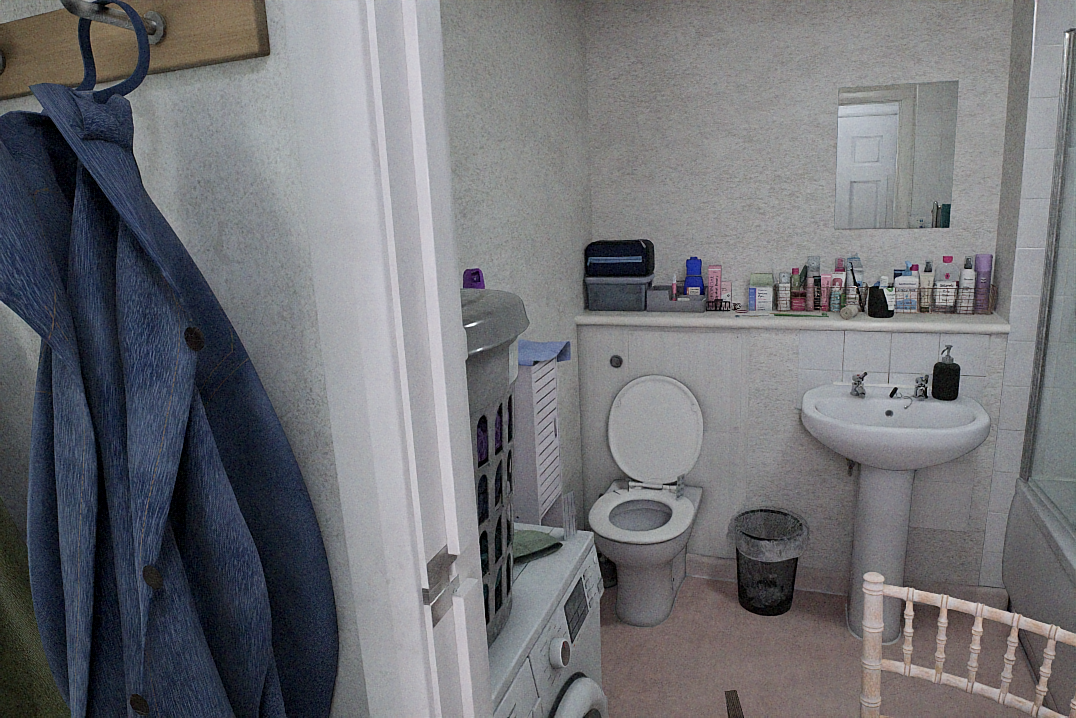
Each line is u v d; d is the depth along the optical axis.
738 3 2.607
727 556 2.861
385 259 0.527
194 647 0.523
